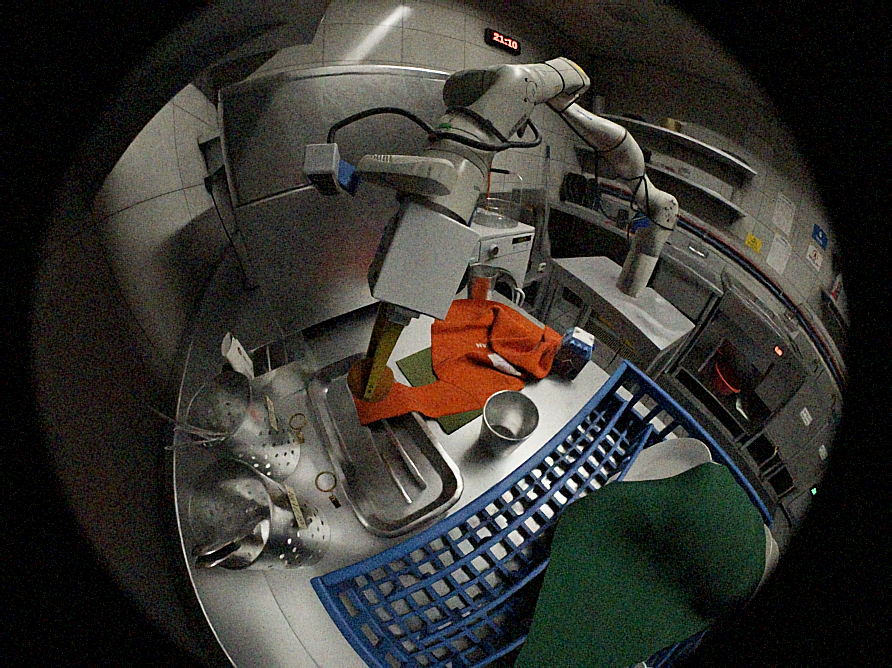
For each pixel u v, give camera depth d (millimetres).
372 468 298
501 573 192
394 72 247
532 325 522
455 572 197
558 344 431
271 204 296
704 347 1373
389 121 309
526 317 555
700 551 72
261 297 627
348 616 103
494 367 432
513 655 94
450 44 685
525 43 768
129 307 139
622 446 305
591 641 64
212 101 349
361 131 299
